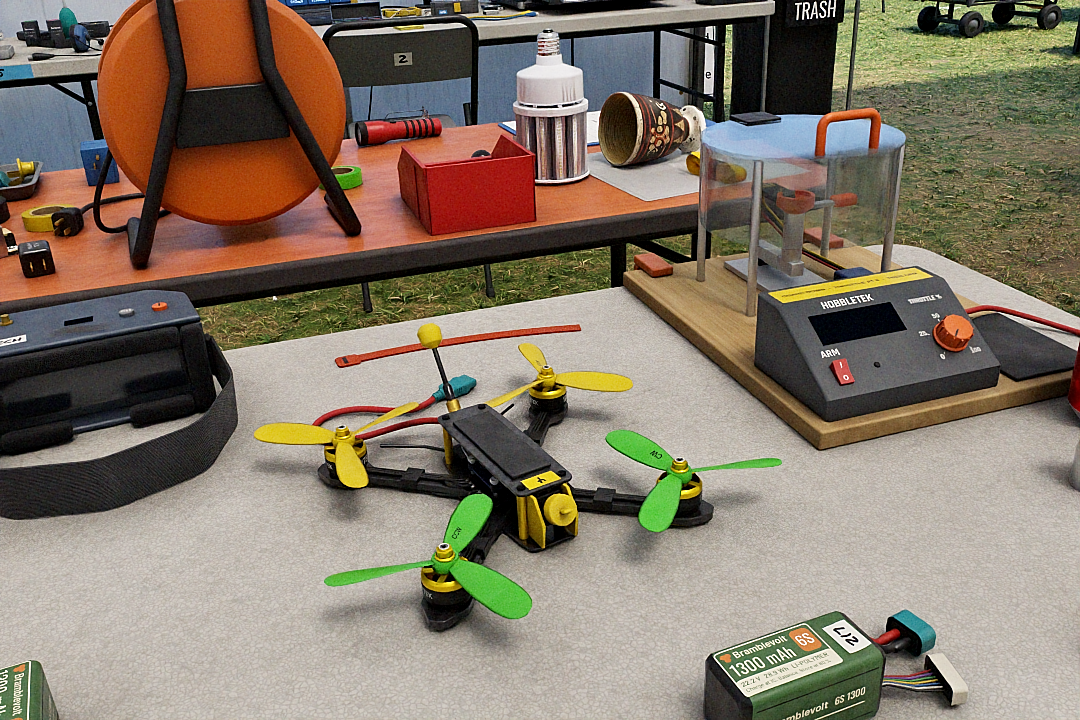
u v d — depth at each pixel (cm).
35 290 102.0
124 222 123.4
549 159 130.2
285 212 112.8
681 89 376.8
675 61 419.3
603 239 117.5
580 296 93.9
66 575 57.3
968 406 69.1
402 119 321.3
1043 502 59.8
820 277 90.0
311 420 73.4
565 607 52.8
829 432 65.9
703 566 55.6
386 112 389.4
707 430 69.6
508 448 60.6
